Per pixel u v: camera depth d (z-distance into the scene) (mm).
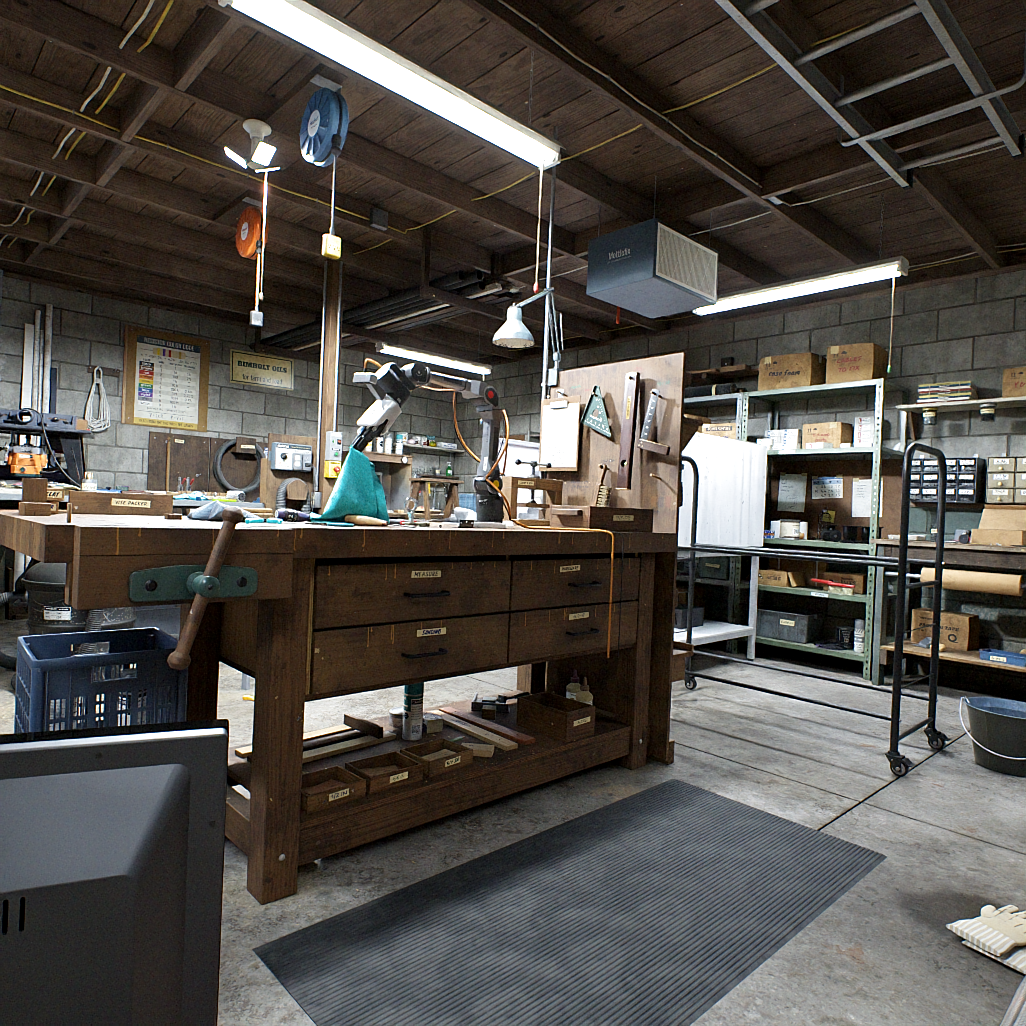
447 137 3264
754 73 2698
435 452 7821
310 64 2760
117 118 3133
